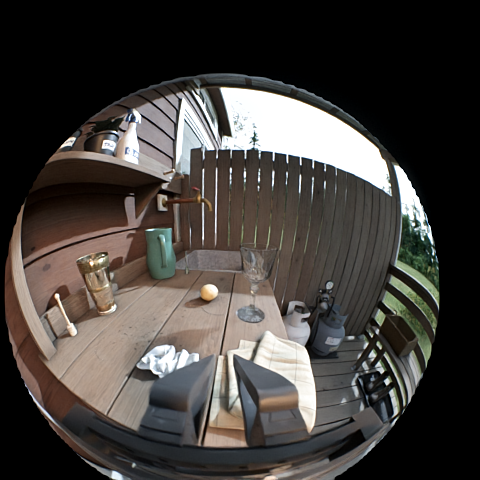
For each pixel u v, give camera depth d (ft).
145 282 1.793
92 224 1.217
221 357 0.840
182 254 3.144
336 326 3.455
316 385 3.145
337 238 3.249
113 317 1.125
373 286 3.572
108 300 1.134
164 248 1.596
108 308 1.152
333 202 2.871
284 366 0.727
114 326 1.026
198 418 0.250
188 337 0.987
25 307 0.414
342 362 3.661
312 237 3.376
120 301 1.364
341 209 2.897
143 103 0.899
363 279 3.559
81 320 1.035
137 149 1.055
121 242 1.756
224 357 0.841
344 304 4.022
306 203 3.038
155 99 1.026
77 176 0.651
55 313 0.787
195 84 1.385
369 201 2.550
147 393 0.607
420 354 1.243
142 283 1.765
